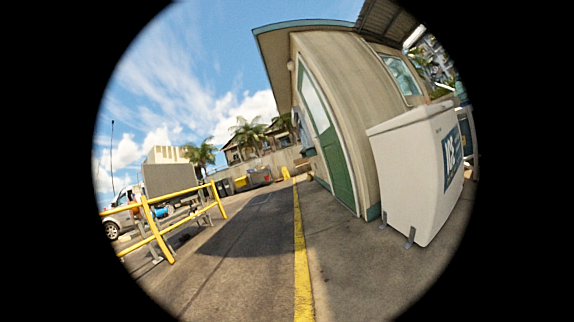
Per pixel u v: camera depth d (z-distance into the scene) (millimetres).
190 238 1293
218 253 921
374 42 793
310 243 879
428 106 210
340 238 790
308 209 1654
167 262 547
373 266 365
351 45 830
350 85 837
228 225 1769
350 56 834
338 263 533
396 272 224
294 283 471
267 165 5949
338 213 1218
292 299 339
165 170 1176
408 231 366
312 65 898
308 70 994
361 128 832
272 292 413
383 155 597
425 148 259
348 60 836
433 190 223
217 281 489
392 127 450
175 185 1313
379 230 631
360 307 155
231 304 287
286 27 784
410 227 352
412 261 206
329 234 910
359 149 833
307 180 3788
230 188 5464
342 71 841
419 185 316
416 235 289
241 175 6055
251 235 1299
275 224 1484
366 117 828
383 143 568
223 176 6122
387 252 395
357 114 834
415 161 334
